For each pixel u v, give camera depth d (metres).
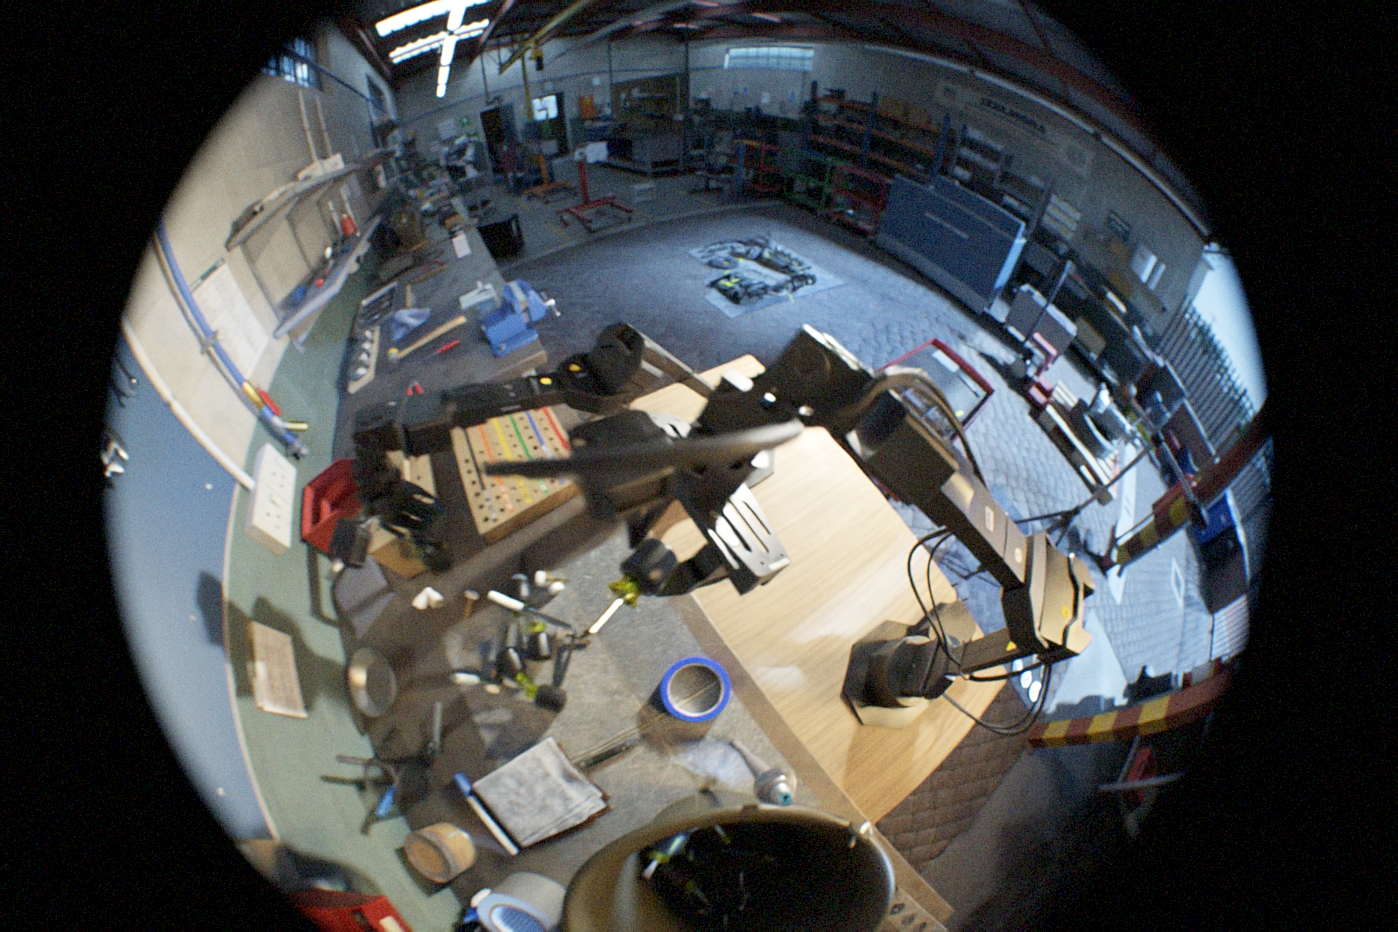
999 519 0.200
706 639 0.521
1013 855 0.498
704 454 0.101
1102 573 1.302
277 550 0.367
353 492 0.640
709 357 2.180
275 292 0.473
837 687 0.537
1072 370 2.518
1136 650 0.912
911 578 0.392
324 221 0.770
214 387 0.246
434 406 0.309
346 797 0.215
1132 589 1.172
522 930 0.174
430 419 0.293
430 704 0.430
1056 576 0.197
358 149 1.154
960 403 1.417
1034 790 0.709
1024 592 0.184
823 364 0.182
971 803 0.798
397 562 0.500
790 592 0.636
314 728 0.256
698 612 0.544
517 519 0.596
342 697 0.371
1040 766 0.782
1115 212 1.269
